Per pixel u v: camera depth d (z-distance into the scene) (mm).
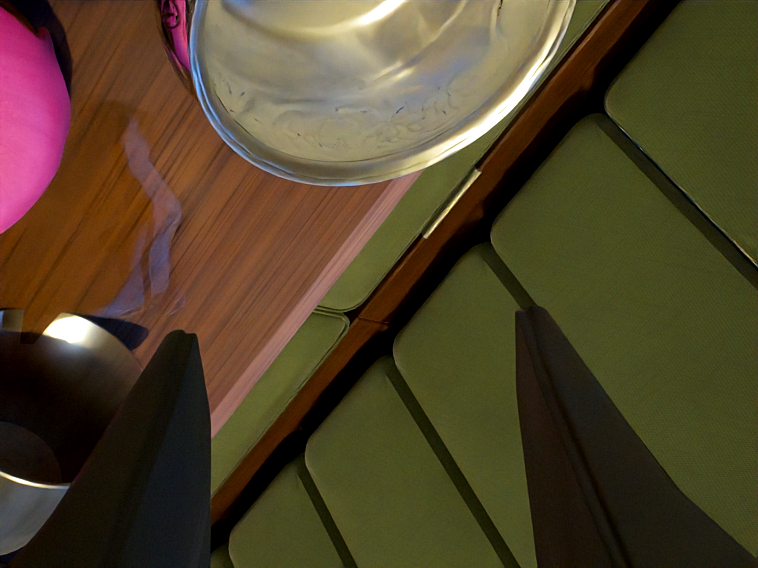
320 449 948
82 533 75
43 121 280
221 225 381
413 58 338
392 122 334
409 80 338
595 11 774
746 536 659
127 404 90
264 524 988
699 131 717
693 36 731
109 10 303
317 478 946
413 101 336
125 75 321
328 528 933
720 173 702
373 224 412
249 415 961
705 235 709
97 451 84
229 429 964
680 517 72
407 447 868
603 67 828
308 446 962
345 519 911
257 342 436
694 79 725
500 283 826
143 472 82
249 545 1001
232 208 377
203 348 426
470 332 838
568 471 80
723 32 715
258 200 379
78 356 393
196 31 252
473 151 828
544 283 795
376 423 896
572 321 772
